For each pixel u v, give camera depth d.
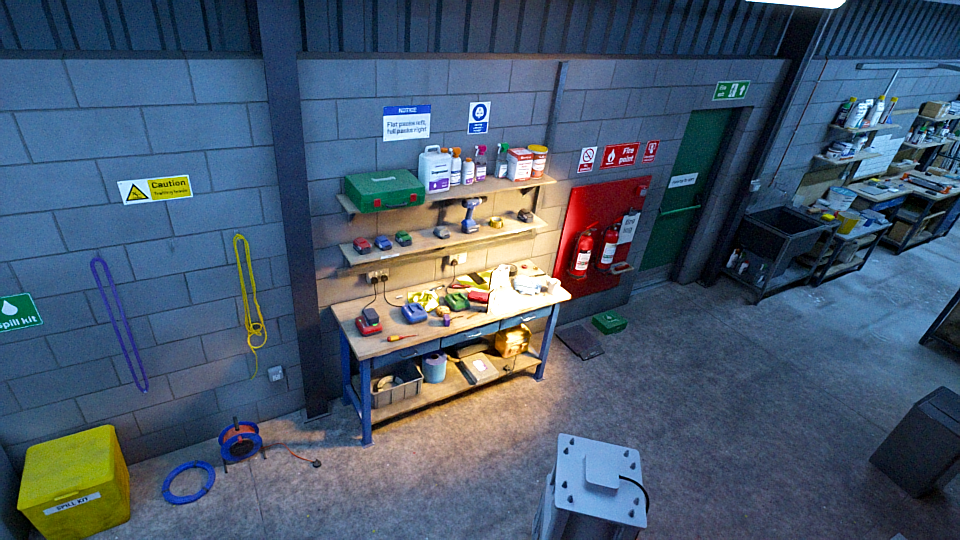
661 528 3.169
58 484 2.566
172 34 2.357
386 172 2.981
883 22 5.384
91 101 2.135
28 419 2.703
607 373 4.343
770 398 4.274
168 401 3.084
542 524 2.622
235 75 2.357
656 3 3.684
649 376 4.362
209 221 2.646
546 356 4.068
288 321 3.228
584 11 3.405
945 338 5.027
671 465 3.587
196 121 2.374
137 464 3.194
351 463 3.349
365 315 3.079
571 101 3.474
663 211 5.008
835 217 6.028
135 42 2.279
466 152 3.249
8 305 2.371
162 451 3.253
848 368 4.725
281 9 2.210
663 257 5.466
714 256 5.638
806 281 5.941
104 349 2.715
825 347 4.972
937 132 7.023
